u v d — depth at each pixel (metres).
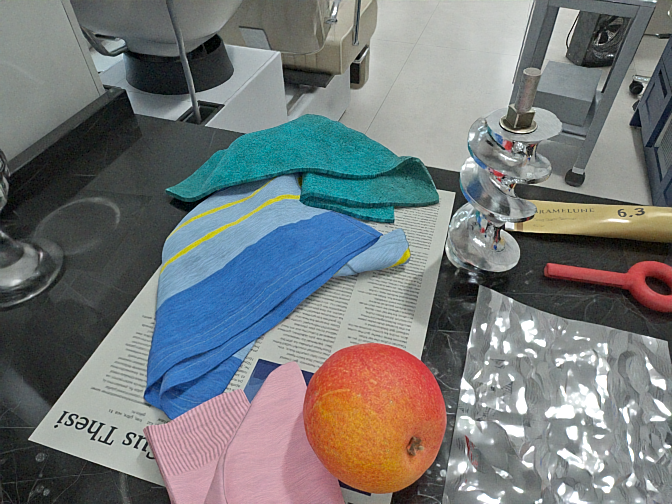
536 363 0.303
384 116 2.260
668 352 0.307
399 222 0.401
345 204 0.404
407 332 0.323
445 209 0.411
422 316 0.333
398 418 0.210
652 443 0.267
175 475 0.245
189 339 0.312
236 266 0.346
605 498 0.246
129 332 0.328
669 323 0.325
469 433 0.271
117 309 0.343
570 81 1.793
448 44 2.820
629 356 0.306
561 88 1.756
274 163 0.412
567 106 1.734
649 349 0.309
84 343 0.323
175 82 1.178
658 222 0.361
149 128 0.515
